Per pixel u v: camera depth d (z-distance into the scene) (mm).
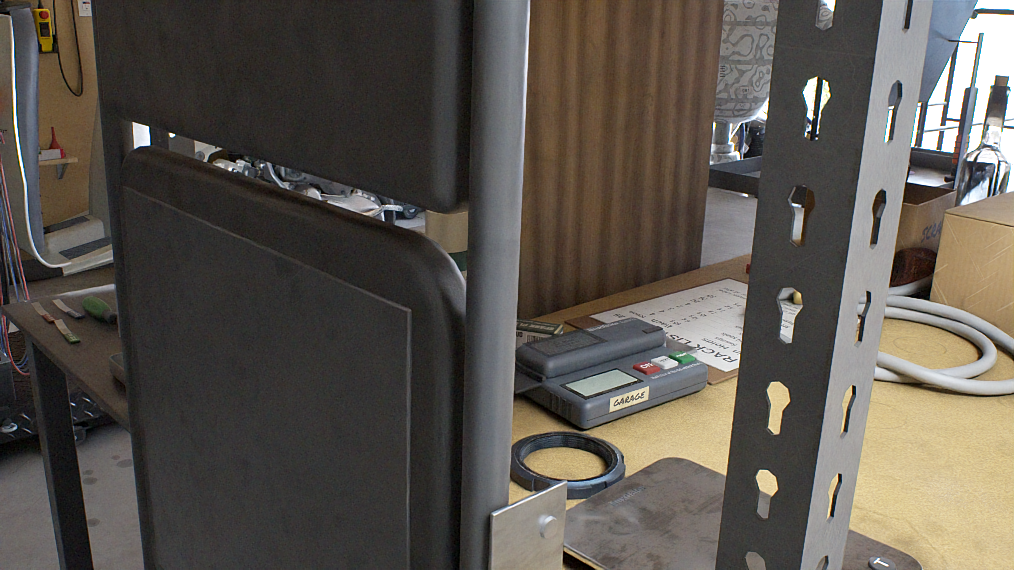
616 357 916
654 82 1296
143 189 613
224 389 567
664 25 1280
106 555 2132
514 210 363
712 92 1396
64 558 1365
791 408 346
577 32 1167
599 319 1114
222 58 487
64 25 3893
